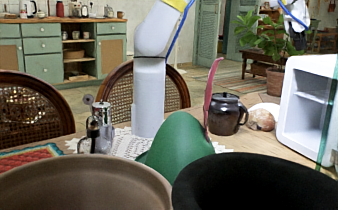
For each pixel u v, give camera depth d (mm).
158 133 764
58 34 4016
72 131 1083
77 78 4383
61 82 4198
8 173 506
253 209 191
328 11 8731
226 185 188
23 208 515
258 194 190
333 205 159
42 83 1019
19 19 3718
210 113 974
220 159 189
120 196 557
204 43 6016
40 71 3996
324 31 8353
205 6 5829
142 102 932
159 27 856
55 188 555
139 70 914
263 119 1039
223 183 188
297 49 1171
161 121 971
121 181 563
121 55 4652
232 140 975
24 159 810
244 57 5100
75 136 961
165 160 712
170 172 699
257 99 1399
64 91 4226
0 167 767
